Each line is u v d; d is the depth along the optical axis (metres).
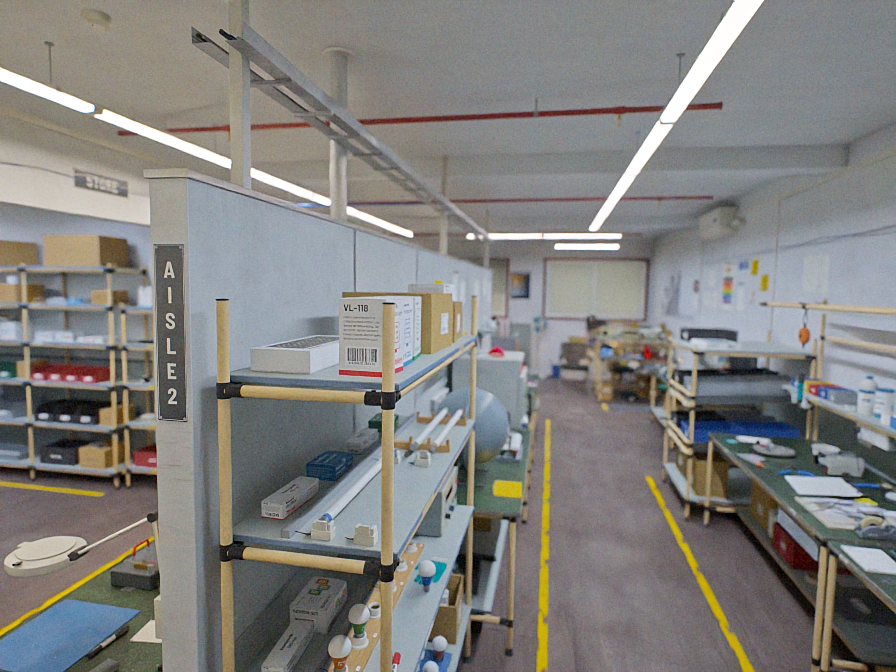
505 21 2.121
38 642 1.605
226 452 1.277
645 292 10.972
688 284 8.074
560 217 7.647
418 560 2.033
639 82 2.718
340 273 2.122
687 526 4.192
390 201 6.133
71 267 4.643
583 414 7.918
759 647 2.774
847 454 3.291
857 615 2.761
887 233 3.293
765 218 5.218
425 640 1.577
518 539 3.927
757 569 3.557
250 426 1.514
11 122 2.804
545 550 3.766
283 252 1.668
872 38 2.211
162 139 3.067
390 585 1.223
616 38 2.248
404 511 1.474
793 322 4.543
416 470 1.806
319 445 1.979
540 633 2.856
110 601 1.823
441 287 2.175
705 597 3.221
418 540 2.194
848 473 3.186
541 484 5.044
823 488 2.955
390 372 1.180
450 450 2.035
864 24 2.097
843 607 2.829
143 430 5.160
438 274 3.954
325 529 1.293
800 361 4.394
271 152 4.277
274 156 4.409
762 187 5.319
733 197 5.946
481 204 6.739
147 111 3.307
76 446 5.161
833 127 3.396
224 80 2.784
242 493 1.485
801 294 4.415
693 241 7.867
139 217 3.691
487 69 2.588
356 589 1.832
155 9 2.074
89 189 3.285
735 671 2.595
